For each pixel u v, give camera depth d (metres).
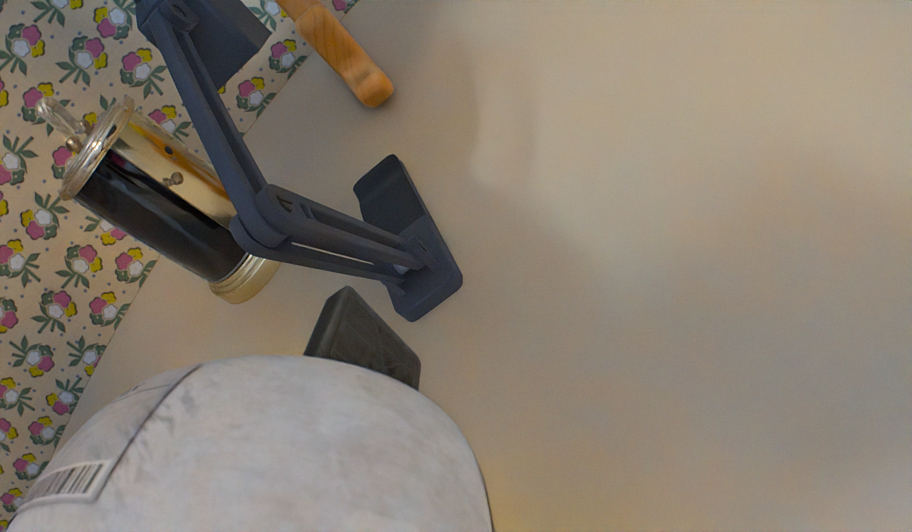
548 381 0.120
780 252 0.102
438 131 0.200
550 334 0.126
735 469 0.086
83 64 0.240
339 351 0.063
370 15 0.325
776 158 0.114
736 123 0.126
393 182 0.187
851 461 0.073
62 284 0.269
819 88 0.115
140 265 0.308
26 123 0.224
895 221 0.088
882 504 0.065
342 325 0.067
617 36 0.172
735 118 0.127
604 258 0.129
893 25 0.108
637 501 0.093
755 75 0.130
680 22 0.158
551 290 0.133
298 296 0.194
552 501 0.103
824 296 0.092
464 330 0.142
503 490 0.111
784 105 0.120
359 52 0.217
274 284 0.209
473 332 0.140
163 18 0.092
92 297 0.287
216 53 0.114
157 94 0.282
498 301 0.140
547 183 0.153
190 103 0.087
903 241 0.085
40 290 0.258
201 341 0.222
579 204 0.142
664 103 0.144
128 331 0.287
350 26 0.335
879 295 0.084
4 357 0.245
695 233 0.118
